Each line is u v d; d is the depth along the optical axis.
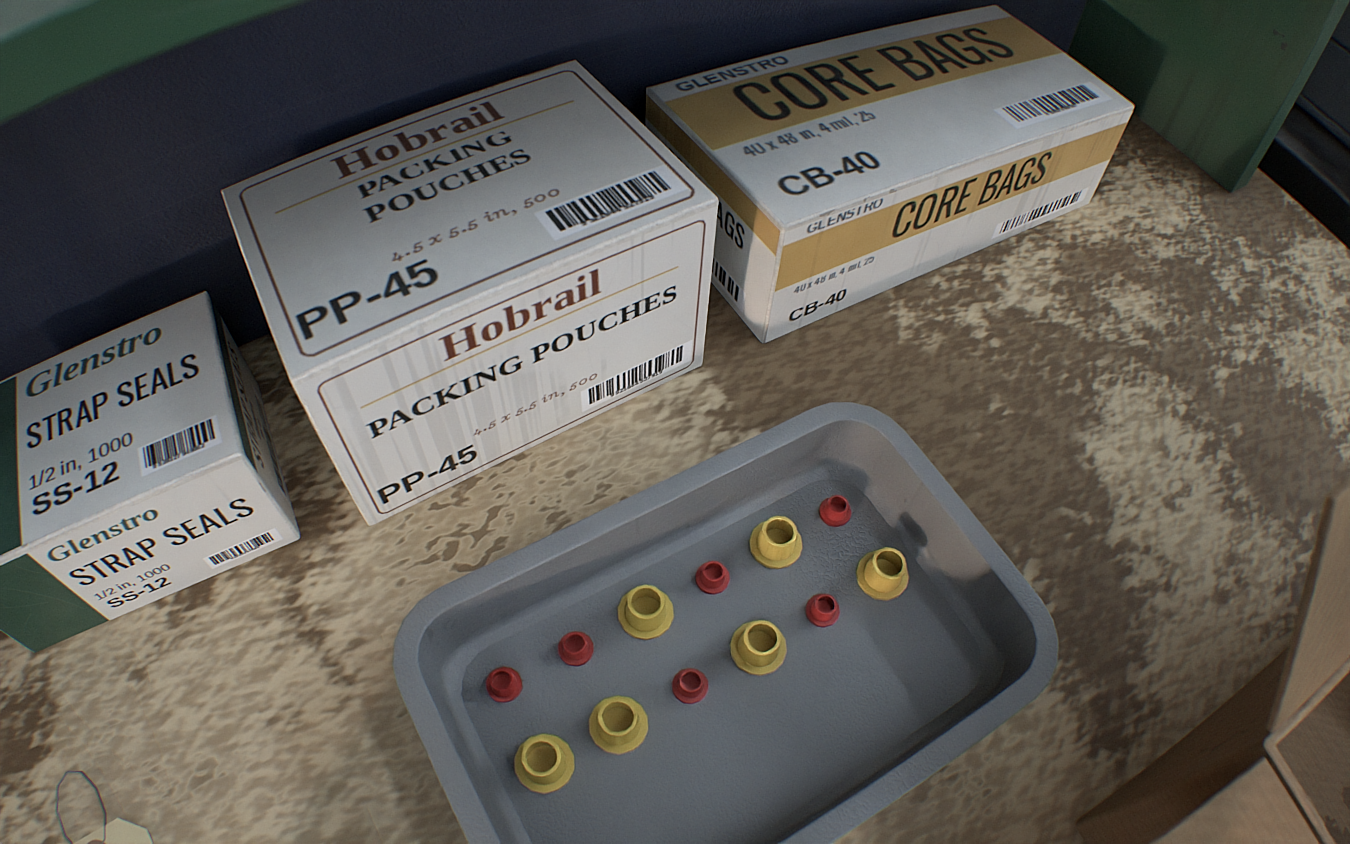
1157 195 0.583
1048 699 0.366
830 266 0.453
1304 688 0.215
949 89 0.485
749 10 0.494
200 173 0.388
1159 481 0.435
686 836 0.328
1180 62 0.580
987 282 0.517
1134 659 0.376
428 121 0.400
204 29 0.159
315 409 0.326
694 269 0.399
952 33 0.527
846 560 0.401
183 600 0.380
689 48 0.496
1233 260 0.547
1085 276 0.525
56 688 0.348
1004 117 0.472
